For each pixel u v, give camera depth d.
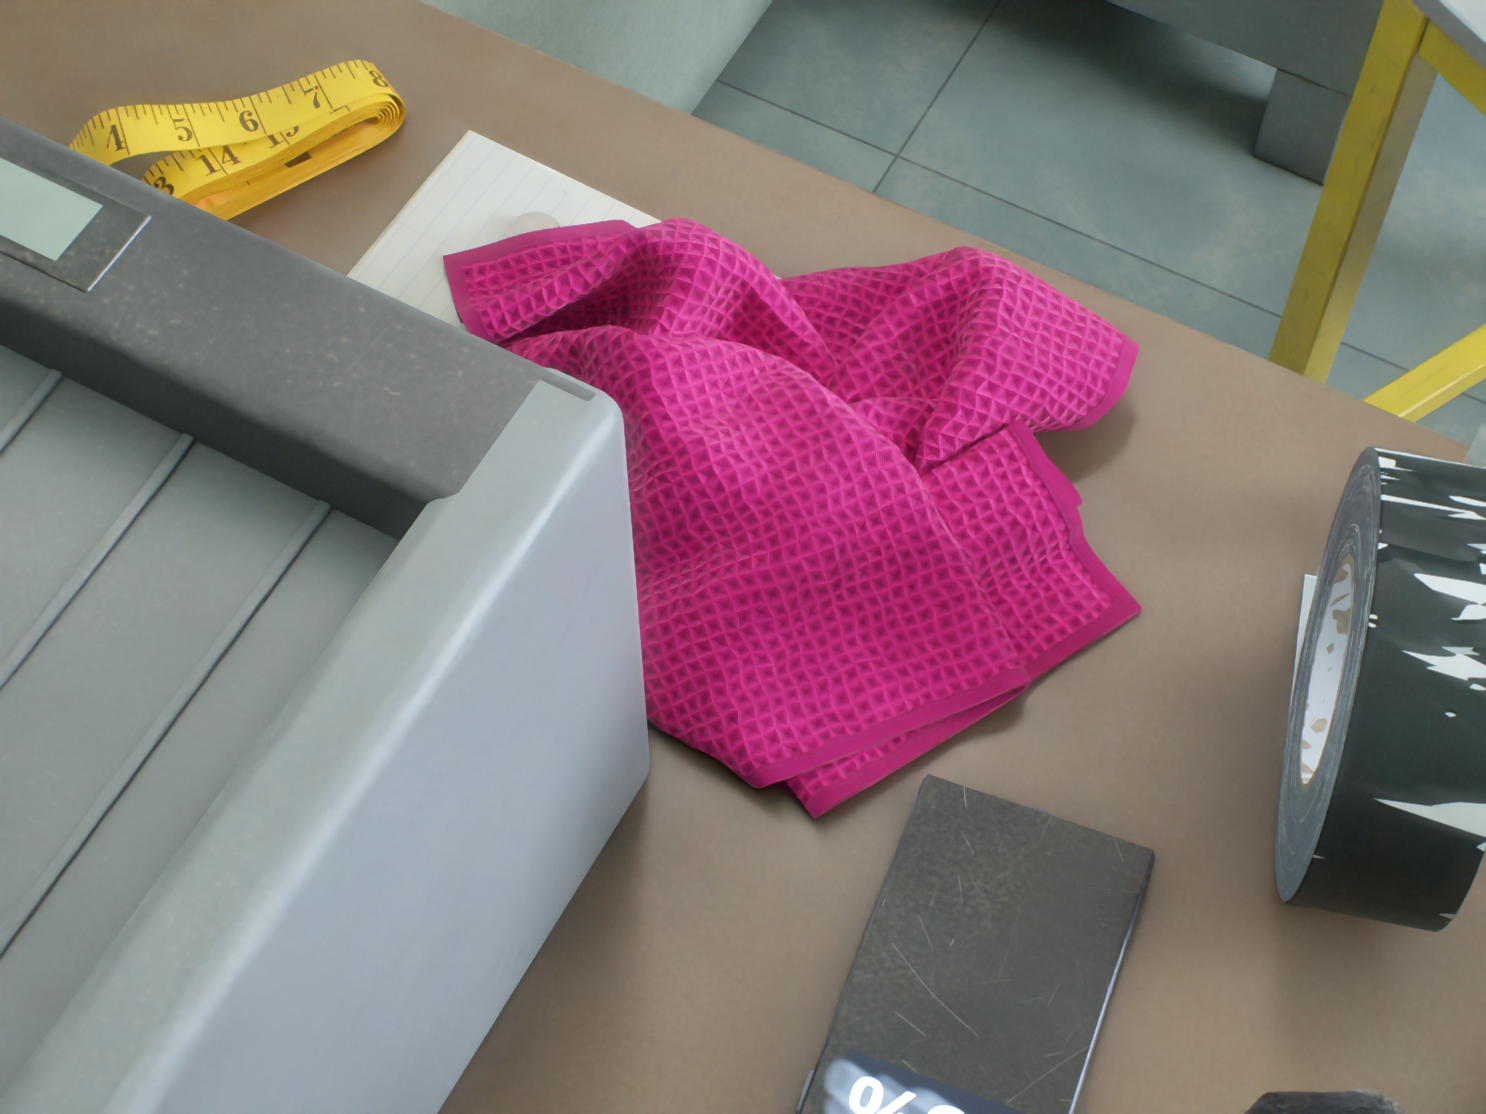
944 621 0.788
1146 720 0.790
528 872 0.695
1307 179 1.870
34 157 0.634
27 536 0.611
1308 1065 0.732
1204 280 1.821
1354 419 0.849
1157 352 0.863
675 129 0.915
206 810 0.574
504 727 0.618
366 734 0.551
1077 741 0.787
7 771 0.579
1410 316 1.805
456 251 0.885
